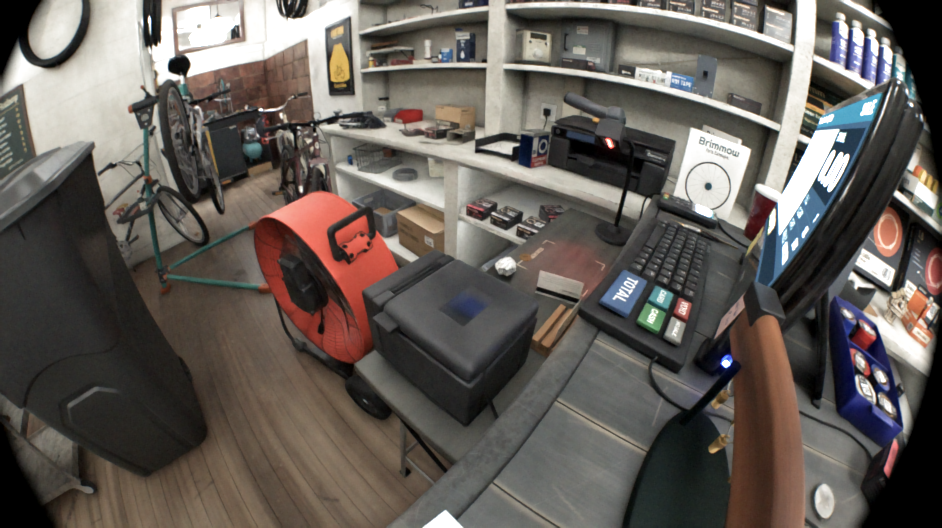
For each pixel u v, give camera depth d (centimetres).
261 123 360.6
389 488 84.6
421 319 33.8
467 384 30.1
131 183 149.1
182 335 130.1
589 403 25.9
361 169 191.2
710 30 64.1
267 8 307.4
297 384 117.5
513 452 22.4
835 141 15.1
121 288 62.3
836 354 21.8
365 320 92.2
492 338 31.6
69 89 83.7
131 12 99.5
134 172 160.7
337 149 204.1
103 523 33.2
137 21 112.4
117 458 49.2
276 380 117.6
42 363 25.4
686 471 17.2
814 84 49.3
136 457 56.8
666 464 18.3
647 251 44.2
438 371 32.7
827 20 32.9
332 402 112.2
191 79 279.5
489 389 35.1
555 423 24.4
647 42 94.1
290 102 331.9
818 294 14.4
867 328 20.8
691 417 20.2
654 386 26.6
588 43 105.4
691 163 73.9
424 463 93.5
